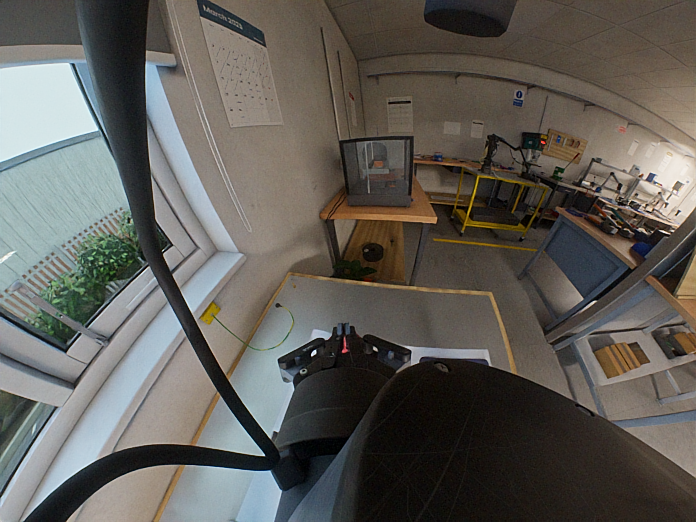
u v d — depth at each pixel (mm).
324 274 1156
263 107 407
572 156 1057
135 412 115
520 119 1228
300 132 658
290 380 111
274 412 247
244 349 374
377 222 1930
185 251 381
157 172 248
